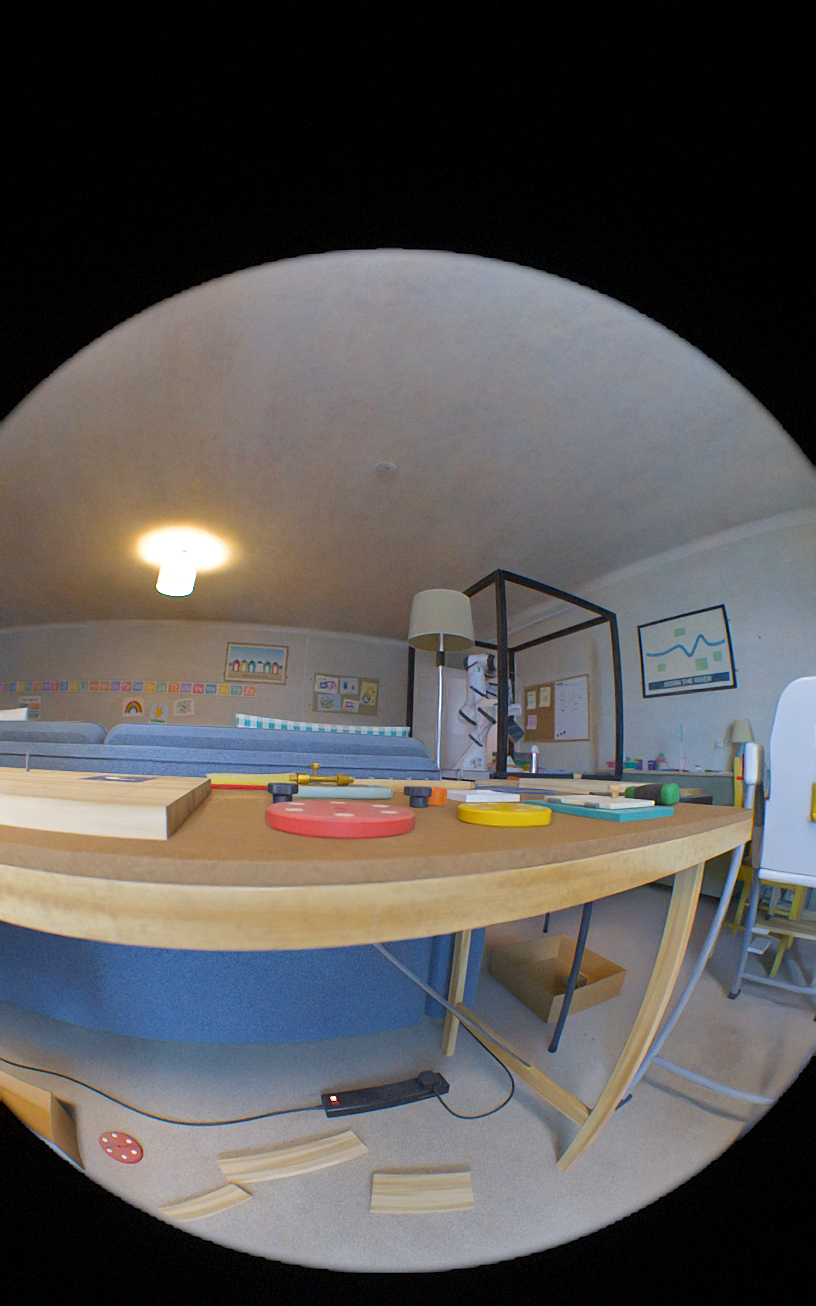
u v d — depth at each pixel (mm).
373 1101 635
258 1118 548
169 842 180
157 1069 618
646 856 261
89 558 2417
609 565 2665
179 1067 657
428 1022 1021
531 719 3952
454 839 241
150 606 3791
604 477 1613
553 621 3617
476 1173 406
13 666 3466
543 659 3786
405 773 883
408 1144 514
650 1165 254
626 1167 289
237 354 838
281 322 680
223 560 2959
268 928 166
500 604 1896
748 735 1650
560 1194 280
